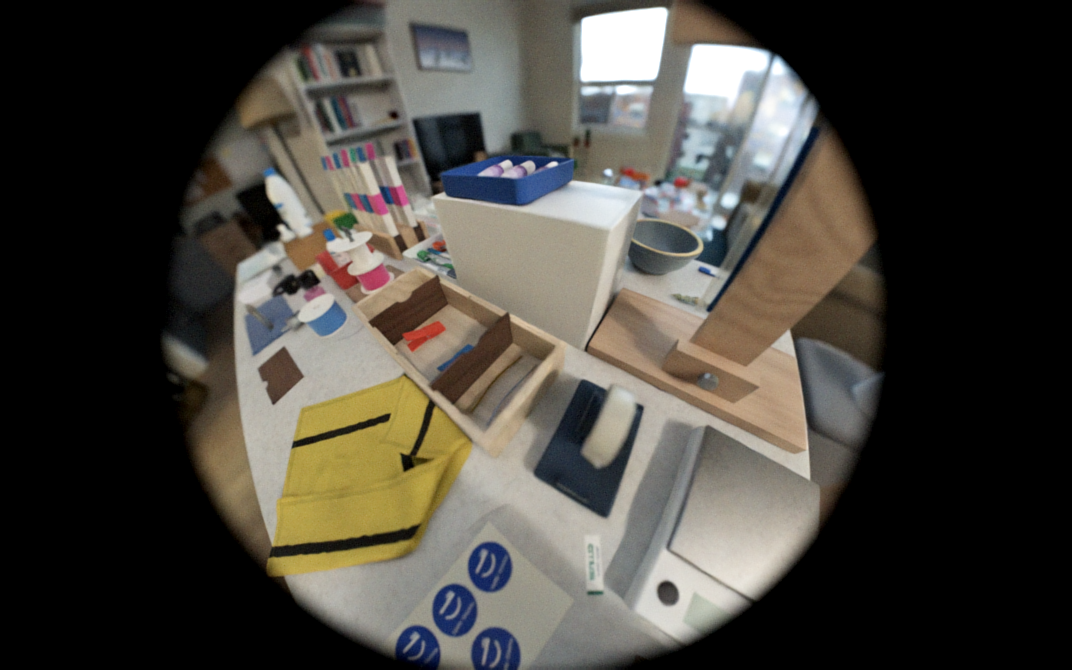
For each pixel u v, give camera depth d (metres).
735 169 2.051
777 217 0.113
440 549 0.150
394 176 0.410
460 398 0.244
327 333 0.329
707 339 0.196
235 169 1.707
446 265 0.432
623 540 0.148
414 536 0.154
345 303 0.393
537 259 0.227
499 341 0.263
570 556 0.144
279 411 0.238
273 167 2.018
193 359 1.097
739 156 1.947
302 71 0.928
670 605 0.099
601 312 0.286
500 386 0.252
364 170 0.358
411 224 0.490
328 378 0.274
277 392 0.255
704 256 1.739
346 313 0.368
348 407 0.243
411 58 1.504
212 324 1.567
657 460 0.189
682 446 0.194
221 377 1.118
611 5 1.585
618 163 2.807
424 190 2.100
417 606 0.119
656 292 0.358
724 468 0.151
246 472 0.729
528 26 2.141
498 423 0.176
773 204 0.120
